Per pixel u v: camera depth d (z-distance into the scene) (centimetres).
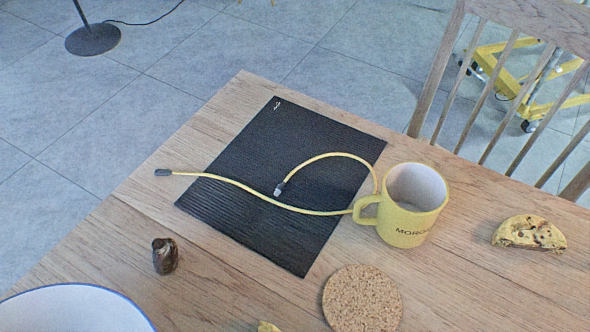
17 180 156.8
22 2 234.8
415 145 67.6
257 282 53.5
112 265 55.0
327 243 56.7
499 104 180.2
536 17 74.5
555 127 171.4
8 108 181.2
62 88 189.0
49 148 166.6
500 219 58.8
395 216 50.6
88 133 171.5
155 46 208.1
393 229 52.9
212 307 51.4
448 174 63.9
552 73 175.4
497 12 78.4
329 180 62.7
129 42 210.4
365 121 71.0
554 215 59.2
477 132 170.1
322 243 56.2
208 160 66.0
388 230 53.9
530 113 156.8
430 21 219.7
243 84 77.2
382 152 66.7
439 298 51.9
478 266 54.5
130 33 215.2
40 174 158.5
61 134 171.3
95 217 59.6
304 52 204.1
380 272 53.4
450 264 54.7
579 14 69.5
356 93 185.3
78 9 196.4
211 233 57.8
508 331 49.3
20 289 53.0
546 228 55.0
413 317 50.4
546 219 58.8
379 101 181.9
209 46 207.7
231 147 67.0
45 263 55.2
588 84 187.8
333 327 49.2
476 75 166.0
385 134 69.1
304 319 50.4
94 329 46.2
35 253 137.9
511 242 55.0
